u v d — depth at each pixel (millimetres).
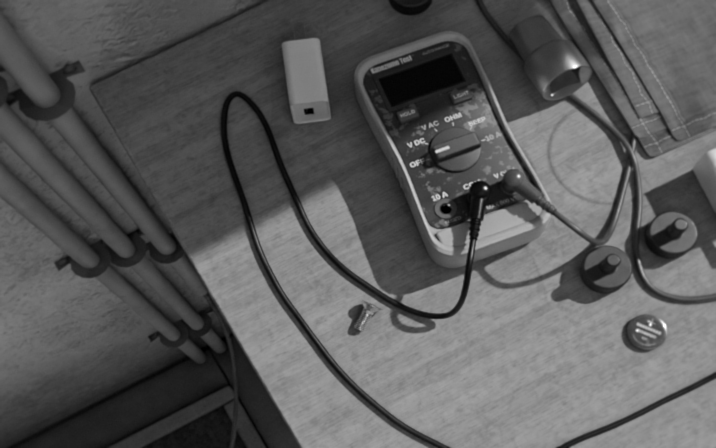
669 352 607
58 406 1338
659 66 647
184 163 647
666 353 607
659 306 614
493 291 620
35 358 1118
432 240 595
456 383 606
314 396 606
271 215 636
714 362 604
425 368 609
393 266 626
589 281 607
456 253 593
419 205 600
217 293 625
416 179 607
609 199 632
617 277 606
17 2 560
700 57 650
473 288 620
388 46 664
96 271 904
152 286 1032
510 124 647
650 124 639
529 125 647
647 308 614
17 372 1131
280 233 633
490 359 609
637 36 652
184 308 1148
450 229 596
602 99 650
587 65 623
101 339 1172
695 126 640
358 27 668
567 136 644
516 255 625
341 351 613
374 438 599
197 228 636
